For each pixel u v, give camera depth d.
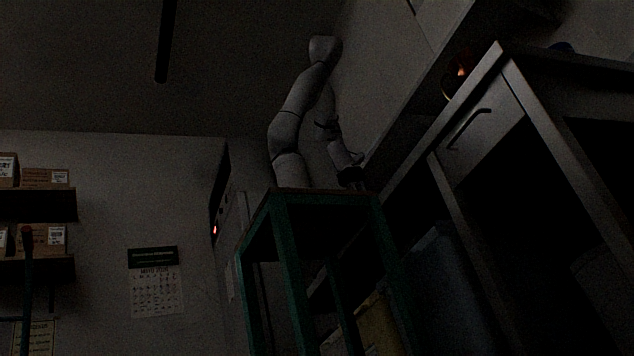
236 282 2.613
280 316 2.299
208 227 3.384
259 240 1.257
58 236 2.706
